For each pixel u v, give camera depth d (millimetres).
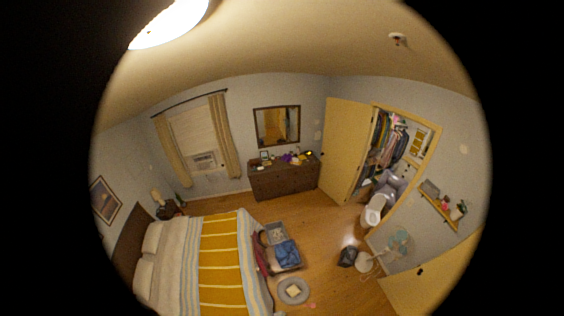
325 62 896
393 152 2241
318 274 1300
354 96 1424
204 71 726
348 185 1992
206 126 1702
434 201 514
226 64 741
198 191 2327
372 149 2577
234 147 2076
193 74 679
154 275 462
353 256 1246
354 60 665
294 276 1238
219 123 1614
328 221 2084
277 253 1181
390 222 1162
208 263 886
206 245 1067
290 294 1024
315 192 2719
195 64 490
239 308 544
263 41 444
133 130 843
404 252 652
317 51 621
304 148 2557
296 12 190
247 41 409
